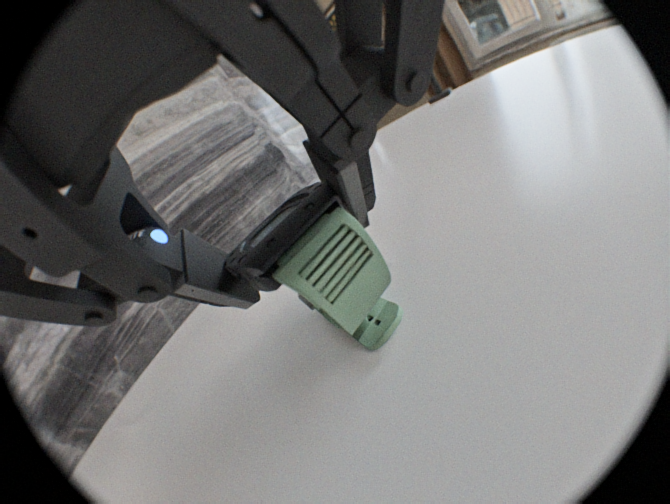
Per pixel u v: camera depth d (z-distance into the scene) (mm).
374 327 78
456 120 225
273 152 464
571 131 80
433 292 77
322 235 50
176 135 328
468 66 1154
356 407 59
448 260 84
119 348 245
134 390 223
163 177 315
